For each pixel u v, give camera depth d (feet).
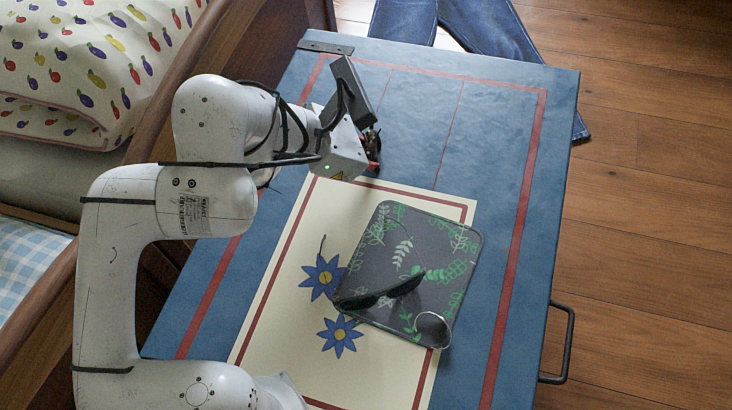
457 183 2.928
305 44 3.622
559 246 4.623
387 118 3.215
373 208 2.890
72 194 3.448
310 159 1.982
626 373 4.019
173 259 3.370
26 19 3.067
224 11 3.328
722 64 5.550
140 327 3.237
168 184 1.627
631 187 4.866
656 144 5.090
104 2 3.133
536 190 2.869
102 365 1.583
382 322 2.546
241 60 3.709
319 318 2.589
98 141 3.271
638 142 5.120
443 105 3.230
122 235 1.657
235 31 3.555
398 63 3.460
